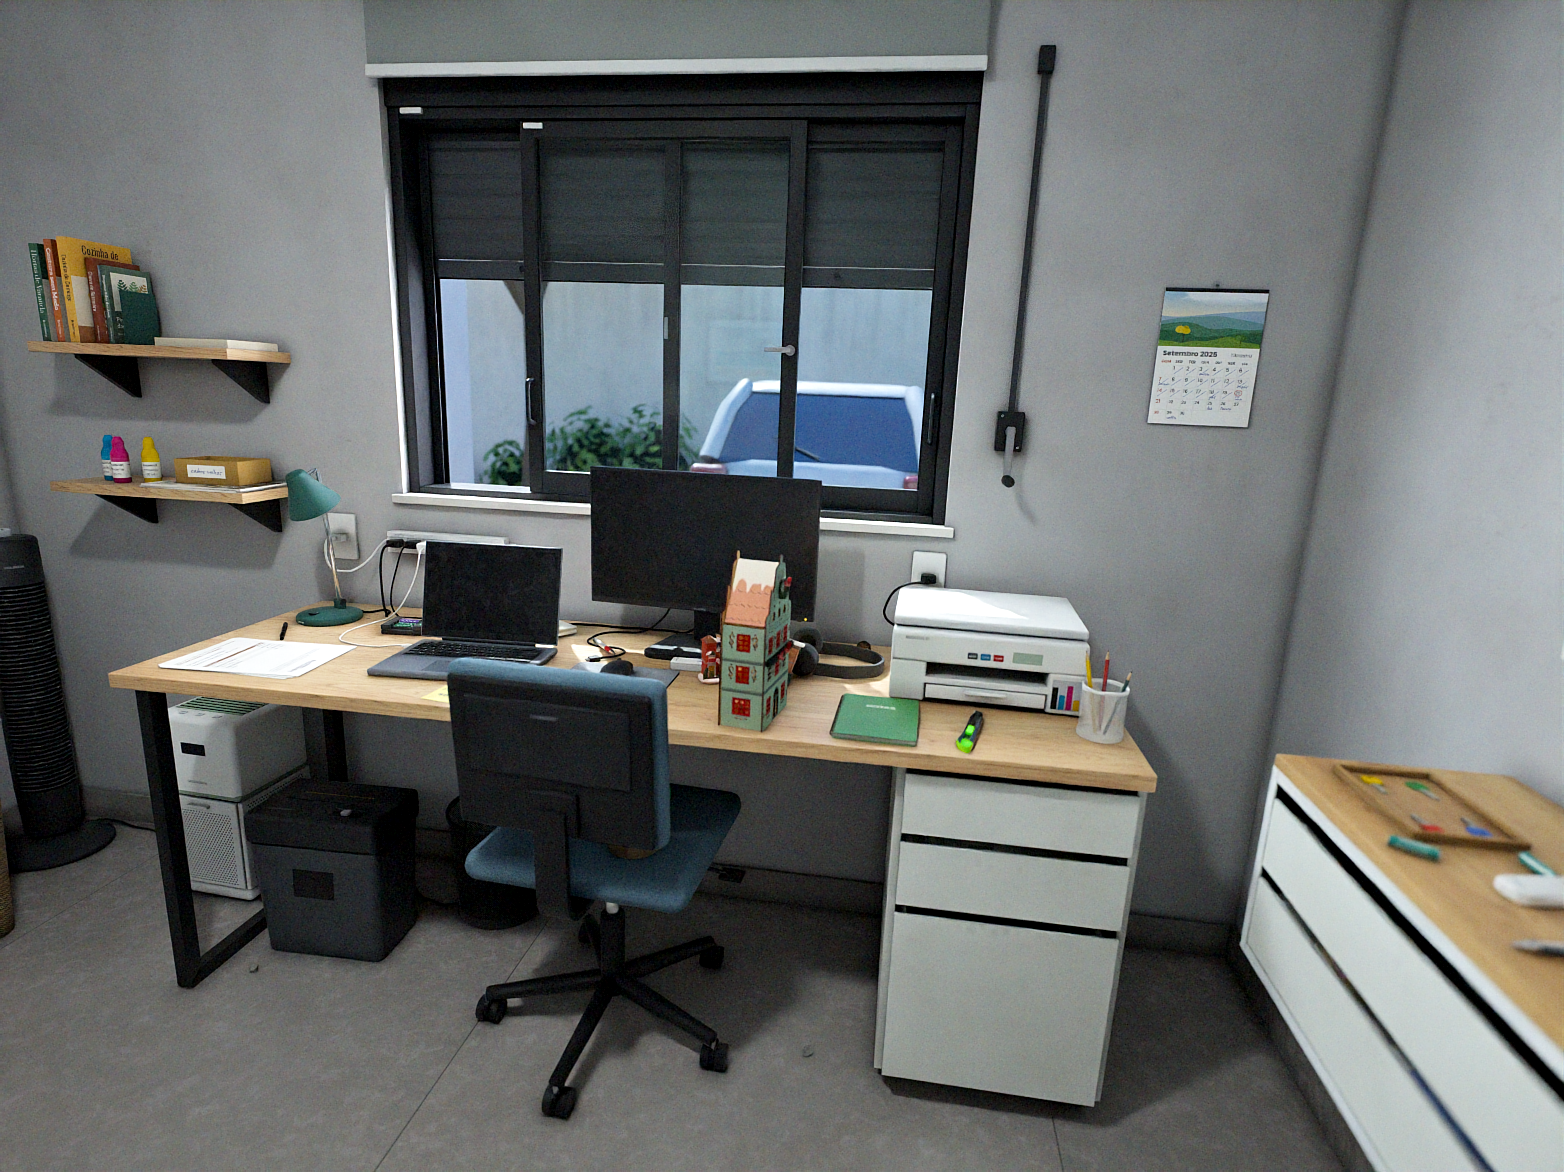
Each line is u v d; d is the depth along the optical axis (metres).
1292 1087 1.726
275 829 1.911
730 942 2.108
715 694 1.697
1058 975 1.529
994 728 1.580
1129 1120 1.630
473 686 1.415
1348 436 1.740
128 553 2.364
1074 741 1.534
